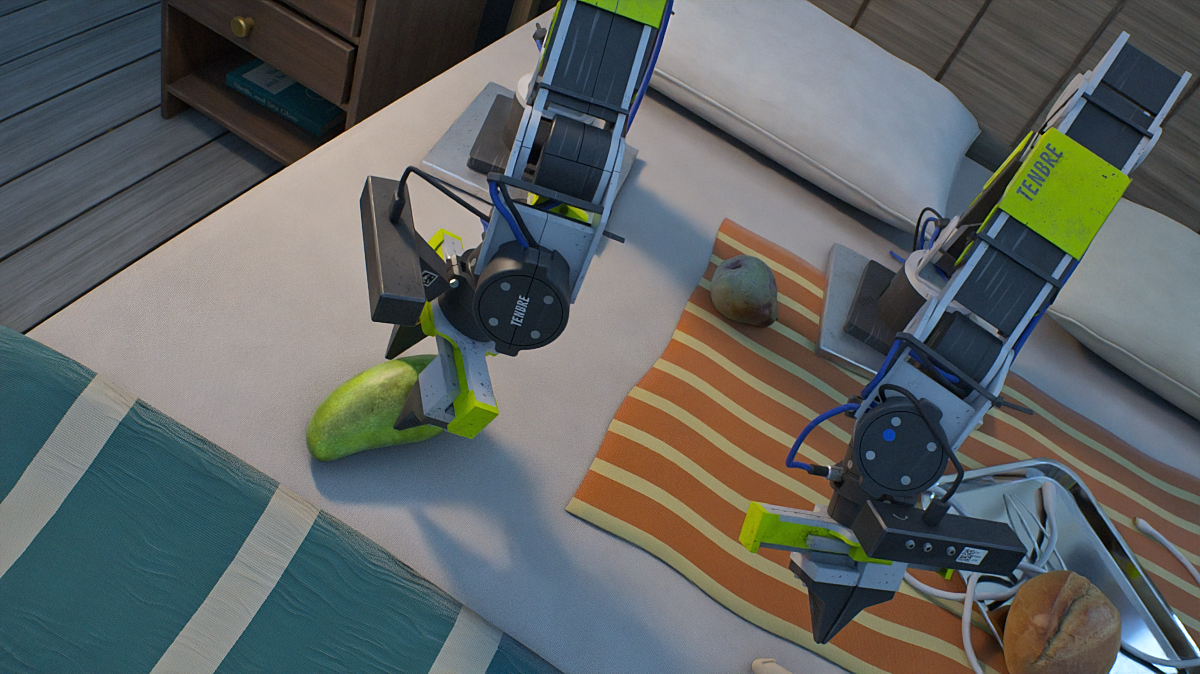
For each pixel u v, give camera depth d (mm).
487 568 687
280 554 620
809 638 735
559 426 806
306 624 601
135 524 605
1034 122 1428
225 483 630
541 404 816
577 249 586
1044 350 1155
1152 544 962
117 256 1458
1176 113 1321
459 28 1655
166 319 740
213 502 623
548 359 856
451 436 759
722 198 1137
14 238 1410
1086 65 1344
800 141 1156
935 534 571
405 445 738
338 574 622
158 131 1689
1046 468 971
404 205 601
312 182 912
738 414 886
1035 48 1365
